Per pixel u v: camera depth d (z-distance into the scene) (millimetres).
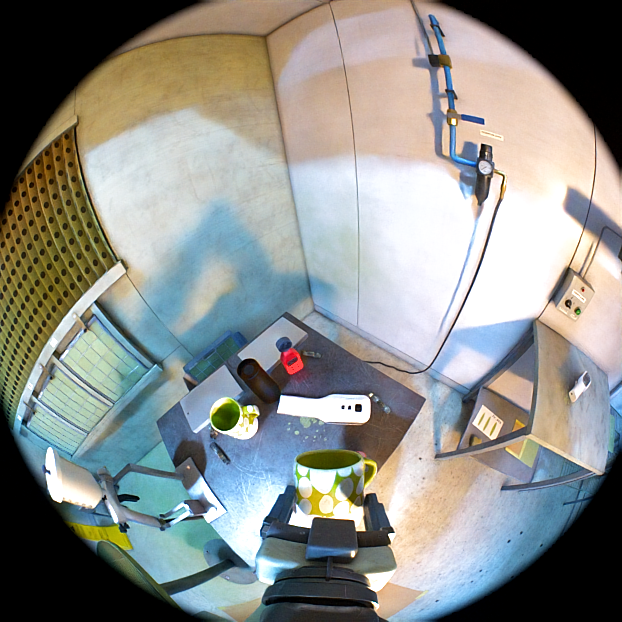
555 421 199
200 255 877
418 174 584
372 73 333
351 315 1537
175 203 647
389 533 76
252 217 1010
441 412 1044
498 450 548
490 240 529
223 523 214
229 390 472
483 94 163
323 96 529
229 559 361
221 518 224
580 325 274
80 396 400
